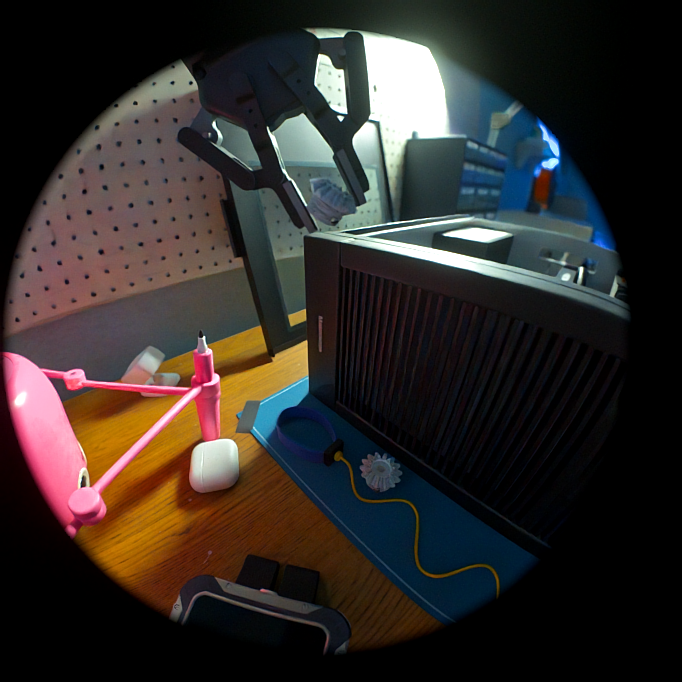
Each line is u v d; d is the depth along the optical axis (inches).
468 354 7.75
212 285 18.38
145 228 13.58
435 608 6.24
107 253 12.81
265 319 15.95
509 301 5.67
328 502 9.24
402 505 9.05
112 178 11.62
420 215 25.87
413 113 23.21
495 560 7.17
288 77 5.42
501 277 5.69
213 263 16.90
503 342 6.34
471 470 8.38
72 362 14.16
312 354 12.50
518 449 6.66
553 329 5.16
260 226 15.75
